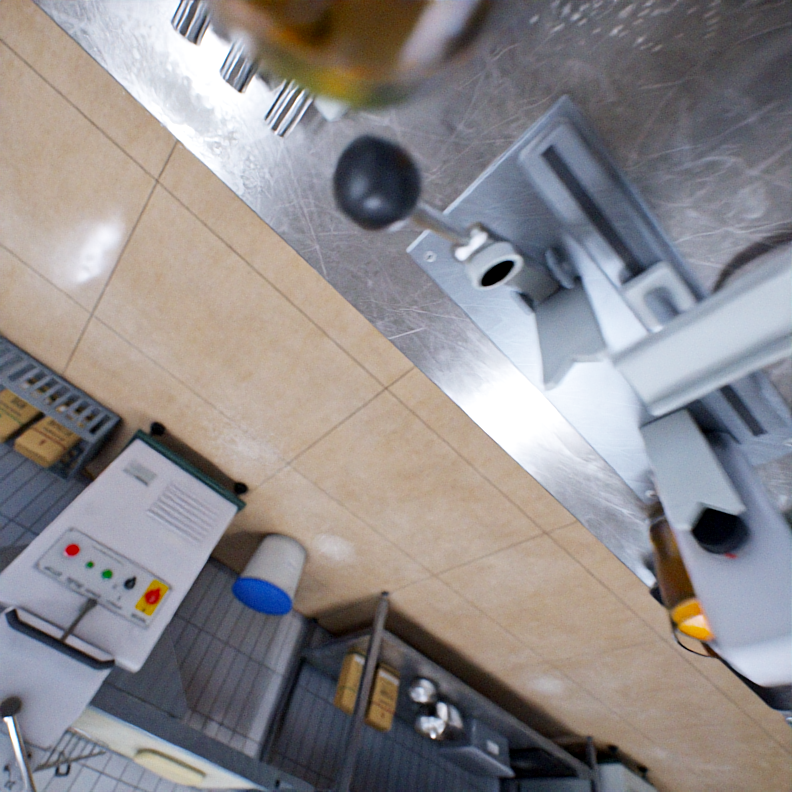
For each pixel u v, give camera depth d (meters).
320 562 2.234
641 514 0.447
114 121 1.151
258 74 0.287
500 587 2.039
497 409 0.407
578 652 2.236
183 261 1.358
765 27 0.228
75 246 1.407
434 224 0.193
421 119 0.284
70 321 1.604
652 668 2.181
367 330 1.368
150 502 1.652
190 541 1.680
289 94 0.265
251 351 1.513
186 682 2.062
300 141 0.306
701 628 0.374
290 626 2.546
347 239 0.341
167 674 1.451
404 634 2.508
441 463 1.643
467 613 2.233
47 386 1.839
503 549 1.870
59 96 1.142
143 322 1.536
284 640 2.481
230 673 2.208
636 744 2.737
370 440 1.648
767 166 0.261
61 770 1.652
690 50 0.239
